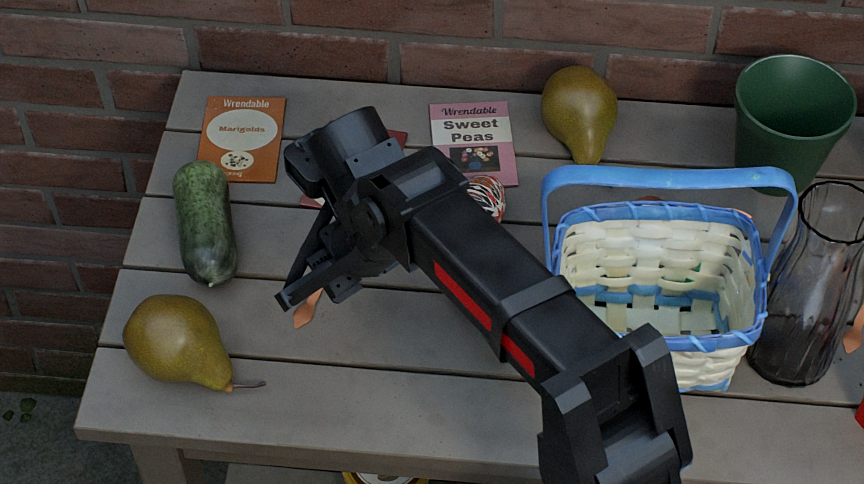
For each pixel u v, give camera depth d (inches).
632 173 41.41
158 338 45.01
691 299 48.77
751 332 42.68
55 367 78.63
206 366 45.75
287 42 56.01
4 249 69.85
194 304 46.04
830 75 51.36
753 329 42.75
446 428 45.97
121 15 55.83
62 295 72.73
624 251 47.83
